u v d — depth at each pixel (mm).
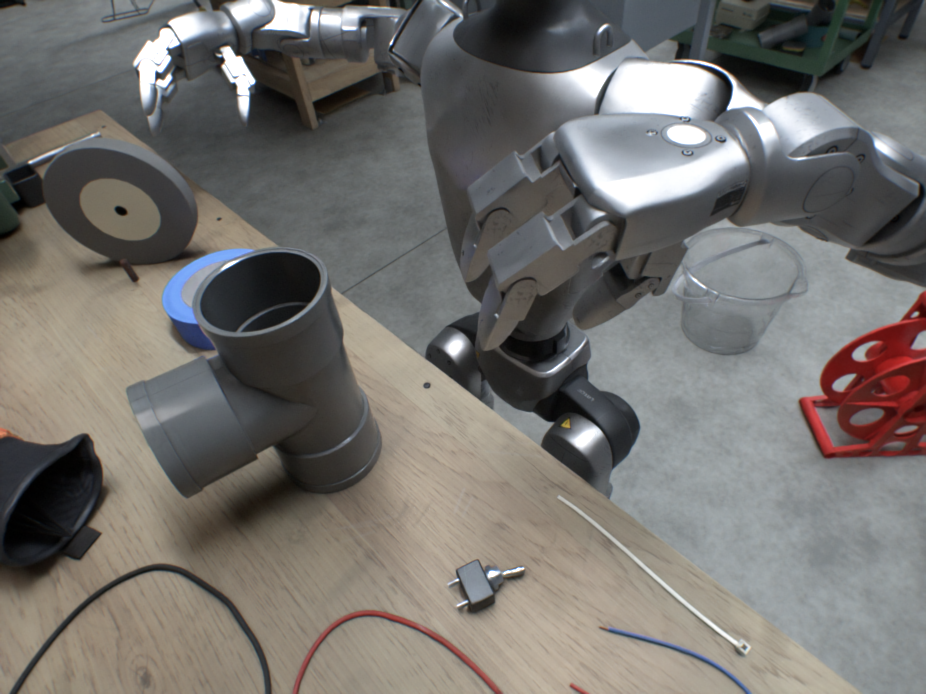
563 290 575
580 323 362
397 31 609
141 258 693
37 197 806
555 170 303
